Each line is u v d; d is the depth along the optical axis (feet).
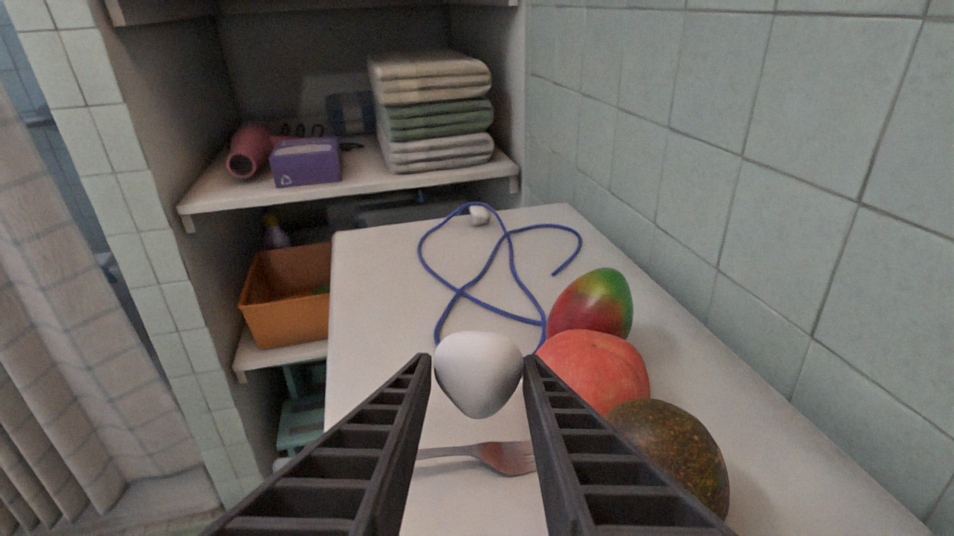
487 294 1.722
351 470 0.326
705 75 1.470
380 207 4.719
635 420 0.828
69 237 2.893
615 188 2.110
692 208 1.621
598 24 2.049
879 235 1.030
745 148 1.357
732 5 1.328
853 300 1.108
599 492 0.285
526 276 1.820
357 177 3.324
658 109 1.725
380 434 0.362
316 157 3.149
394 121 3.162
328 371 1.416
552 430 0.363
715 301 1.576
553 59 2.559
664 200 1.769
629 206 2.031
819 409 1.242
